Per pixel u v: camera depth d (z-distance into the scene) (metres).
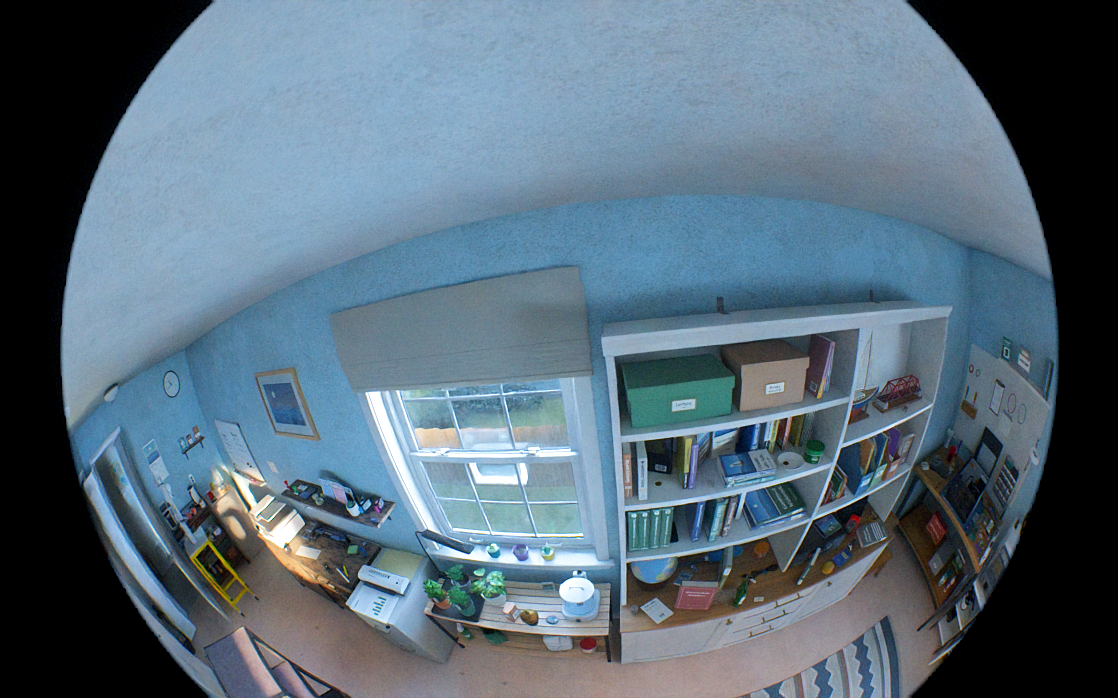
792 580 0.912
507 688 1.058
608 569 1.438
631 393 0.836
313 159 0.229
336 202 0.405
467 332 1.073
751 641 1.067
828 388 0.792
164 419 1.117
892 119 0.109
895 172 0.266
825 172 0.445
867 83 0.081
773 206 0.869
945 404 0.894
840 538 0.912
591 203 0.957
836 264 0.881
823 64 0.098
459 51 0.144
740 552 1.200
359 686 0.752
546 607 1.296
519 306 1.028
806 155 0.373
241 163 0.142
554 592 1.398
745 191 0.805
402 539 1.581
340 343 1.155
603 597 1.331
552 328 1.037
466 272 1.067
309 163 0.233
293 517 1.589
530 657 1.337
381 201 0.496
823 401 0.755
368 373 1.187
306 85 0.104
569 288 0.994
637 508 0.916
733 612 0.890
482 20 0.111
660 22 0.119
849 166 0.353
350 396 1.292
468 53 0.150
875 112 0.123
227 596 0.757
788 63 0.126
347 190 0.373
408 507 1.441
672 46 0.152
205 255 0.272
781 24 0.073
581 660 1.287
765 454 0.917
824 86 0.136
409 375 1.167
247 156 0.139
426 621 1.287
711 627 0.969
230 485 1.809
